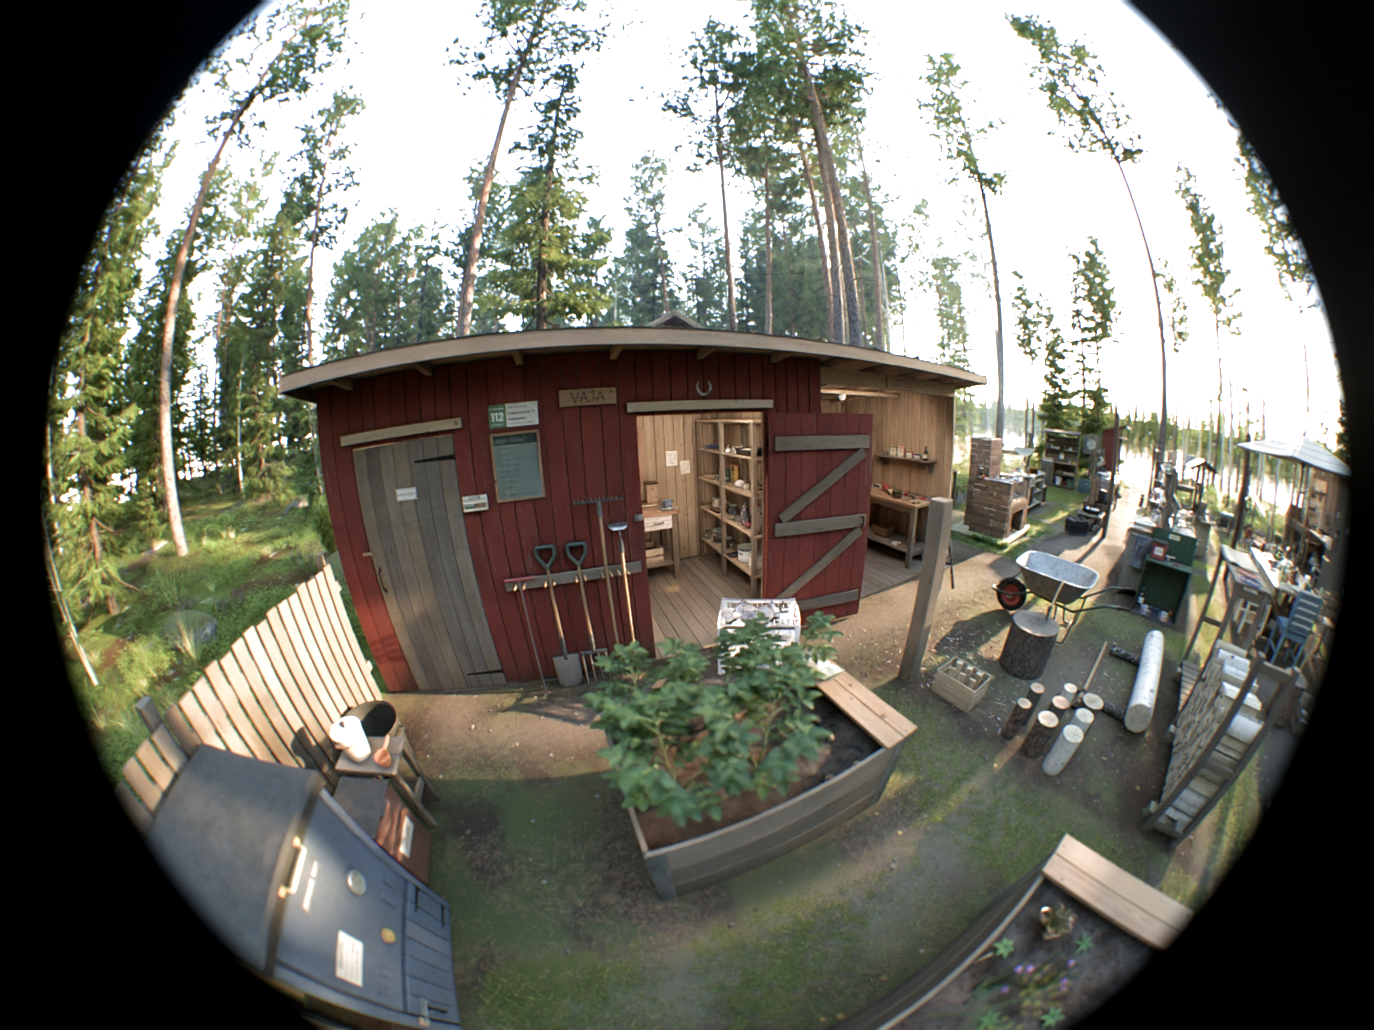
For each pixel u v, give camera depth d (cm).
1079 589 197.2
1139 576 216.4
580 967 56.3
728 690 128.6
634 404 242.3
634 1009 39.1
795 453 288.1
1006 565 387.0
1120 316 869.6
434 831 107.7
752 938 74.2
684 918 86.1
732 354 264.2
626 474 252.1
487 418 210.9
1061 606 217.5
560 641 244.8
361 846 48.3
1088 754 101.6
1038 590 241.4
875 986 37.9
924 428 429.4
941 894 71.5
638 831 93.3
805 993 43.1
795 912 84.5
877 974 43.5
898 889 82.8
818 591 318.3
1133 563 223.1
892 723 131.1
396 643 205.4
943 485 411.3
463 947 49.4
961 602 324.0
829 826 123.1
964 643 257.1
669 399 253.5
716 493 509.8
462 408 203.4
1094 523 435.7
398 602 203.6
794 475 291.7
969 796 119.7
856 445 293.6
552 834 126.4
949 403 385.8
